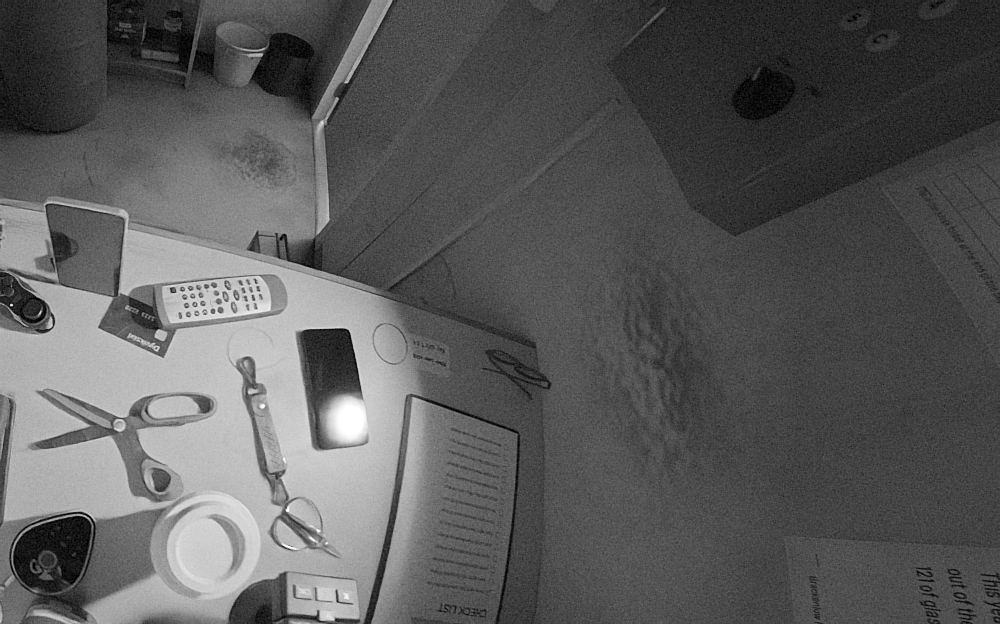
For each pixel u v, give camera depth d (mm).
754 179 148
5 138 1786
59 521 381
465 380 454
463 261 681
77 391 462
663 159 268
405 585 370
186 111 1835
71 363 473
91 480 429
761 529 141
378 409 446
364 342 475
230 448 438
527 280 504
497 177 590
